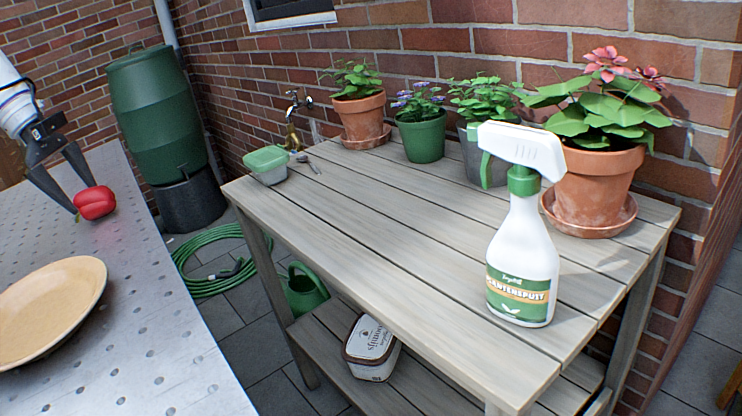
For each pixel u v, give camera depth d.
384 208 0.747
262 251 1.041
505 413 0.410
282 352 1.483
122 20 2.175
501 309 0.465
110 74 1.950
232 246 2.191
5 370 0.398
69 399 0.391
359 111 0.953
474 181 0.761
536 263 0.409
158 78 2.006
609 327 0.827
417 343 0.481
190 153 2.253
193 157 2.279
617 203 0.550
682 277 0.640
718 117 0.492
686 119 0.535
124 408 0.377
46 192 0.732
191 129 2.225
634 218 0.589
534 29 0.684
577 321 0.447
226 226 2.377
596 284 0.491
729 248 1.342
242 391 0.385
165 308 0.518
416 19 0.898
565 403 0.801
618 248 0.538
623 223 0.544
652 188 0.632
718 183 0.533
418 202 0.745
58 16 1.932
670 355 0.861
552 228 0.608
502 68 0.781
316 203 0.808
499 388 0.396
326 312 1.191
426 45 0.912
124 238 0.717
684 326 0.859
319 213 0.771
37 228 0.856
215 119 2.570
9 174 3.405
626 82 0.484
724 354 1.063
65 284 0.594
